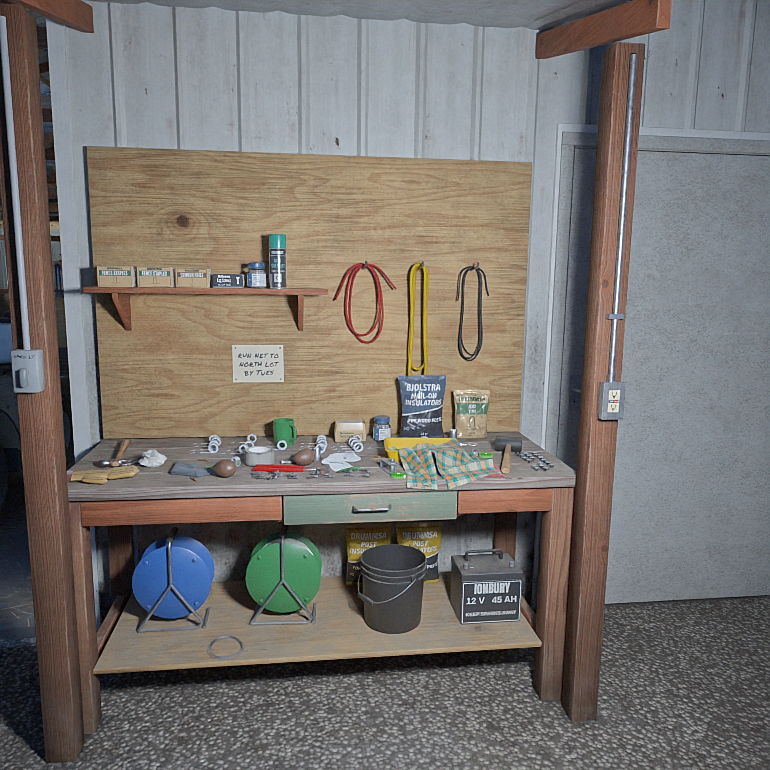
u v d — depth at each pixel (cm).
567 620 227.8
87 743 212.1
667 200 278.8
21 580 324.6
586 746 213.6
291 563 242.0
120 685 242.3
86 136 247.5
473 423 269.9
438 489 215.4
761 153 280.6
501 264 271.2
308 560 242.2
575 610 221.1
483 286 271.7
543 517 232.3
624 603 309.1
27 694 236.4
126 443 248.6
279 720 224.2
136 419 262.5
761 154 280.6
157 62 246.5
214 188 252.0
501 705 233.6
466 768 203.3
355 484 211.5
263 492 208.0
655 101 273.0
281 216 256.9
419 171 260.8
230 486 206.4
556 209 273.1
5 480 398.6
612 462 211.2
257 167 252.8
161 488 203.7
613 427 209.3
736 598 315.4
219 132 253.3
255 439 258.8
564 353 284.1
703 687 245.5
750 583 315.1
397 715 227.6
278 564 241.8
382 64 256.8
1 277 1428.9
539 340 283.4
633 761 207.2
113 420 261.4
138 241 251.6
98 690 221.2
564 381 286.2
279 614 251.4
